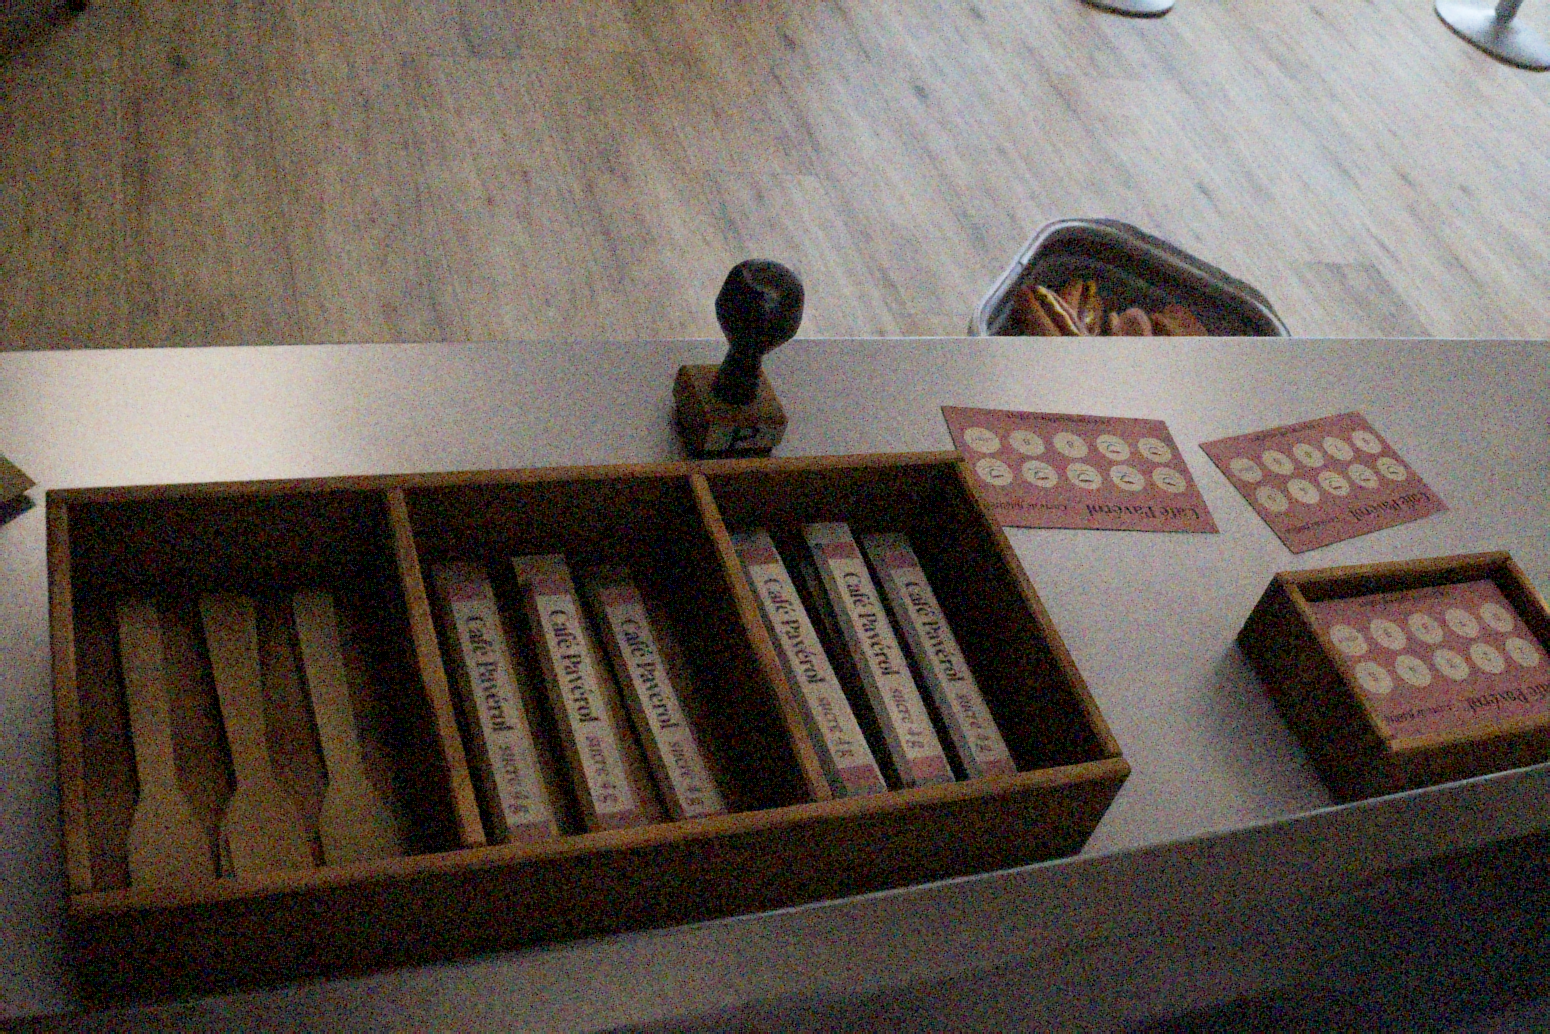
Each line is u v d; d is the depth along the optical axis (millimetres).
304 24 2289
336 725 379
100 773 351
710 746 417
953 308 2293
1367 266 2785
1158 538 544
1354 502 594
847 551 458
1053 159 2693
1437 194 3092
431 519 410
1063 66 2956
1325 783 487
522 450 477
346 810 364
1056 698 432
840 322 2186
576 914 359
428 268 1993
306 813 364
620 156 2299
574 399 500
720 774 412
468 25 2423
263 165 2031
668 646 436
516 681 411
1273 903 315
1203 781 472
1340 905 328
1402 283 2784
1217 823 462
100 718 361
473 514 415
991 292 1988
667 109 2427
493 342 507
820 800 373
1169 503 558
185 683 376
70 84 2020
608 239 2153
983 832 403
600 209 2194
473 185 2142
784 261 2244
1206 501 567
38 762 353
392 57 2298
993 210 2516
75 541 368
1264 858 322
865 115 2599
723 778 411
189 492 374
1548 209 3224
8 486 399
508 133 2253
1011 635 450
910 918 285
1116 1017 324
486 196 2134
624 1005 255
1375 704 484
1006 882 297
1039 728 440
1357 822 337
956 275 2355
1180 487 566
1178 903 307
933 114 2672
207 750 366
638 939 264
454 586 411
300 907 317
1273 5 3515
